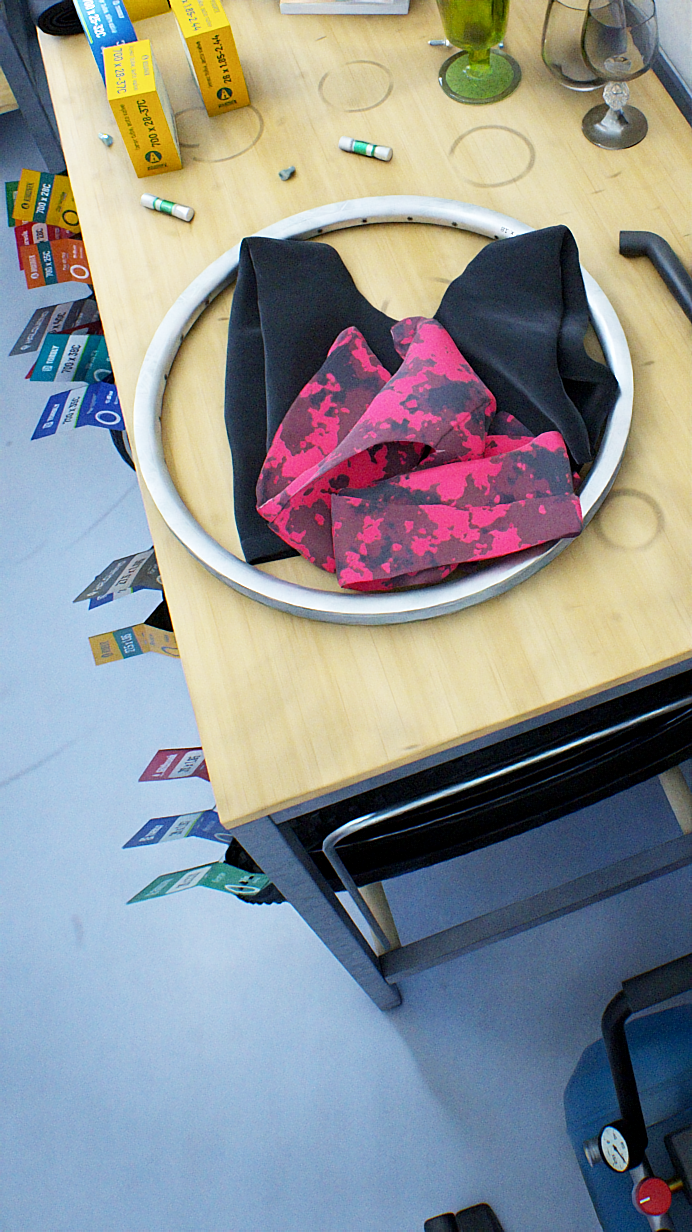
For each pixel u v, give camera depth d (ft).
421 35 4.331
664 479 3.260
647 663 2.969
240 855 3.861
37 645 6.557
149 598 6.692
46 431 4.988
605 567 3.121
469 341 3.452
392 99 4.148
